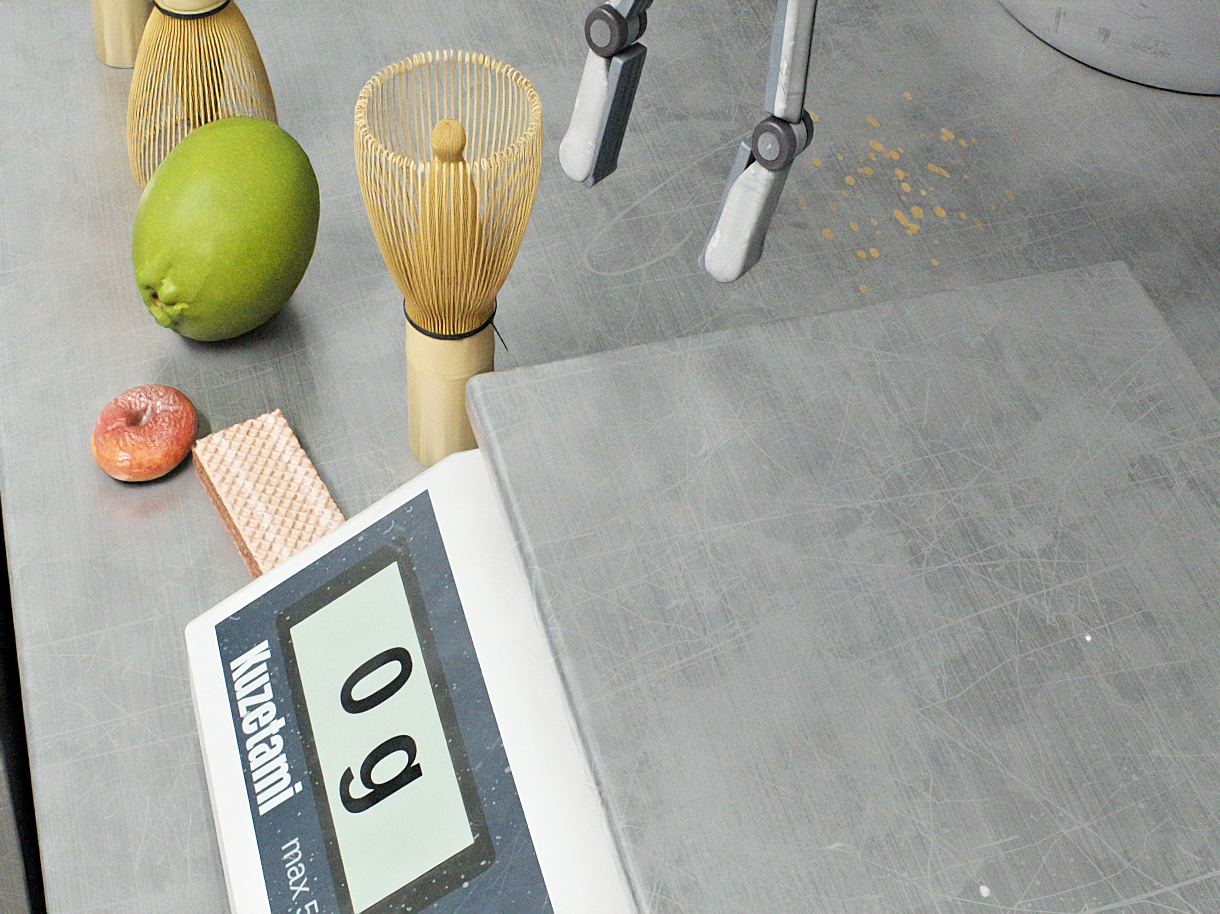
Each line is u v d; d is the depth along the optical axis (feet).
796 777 1.747
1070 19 3.002
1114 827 1.722
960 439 2.026
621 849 1.698
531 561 1.901
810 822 1.716
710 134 2.871
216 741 1.994
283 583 2.070
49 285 2.612
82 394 2.482
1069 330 2.140
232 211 2.423
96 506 2.360
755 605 1.873
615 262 2.680
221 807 1.947
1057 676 1.830
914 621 1.867
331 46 2.980
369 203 2.227
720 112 2.906
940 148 2.872
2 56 2.942
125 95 2.887
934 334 2.127
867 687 1.814
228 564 2.309
